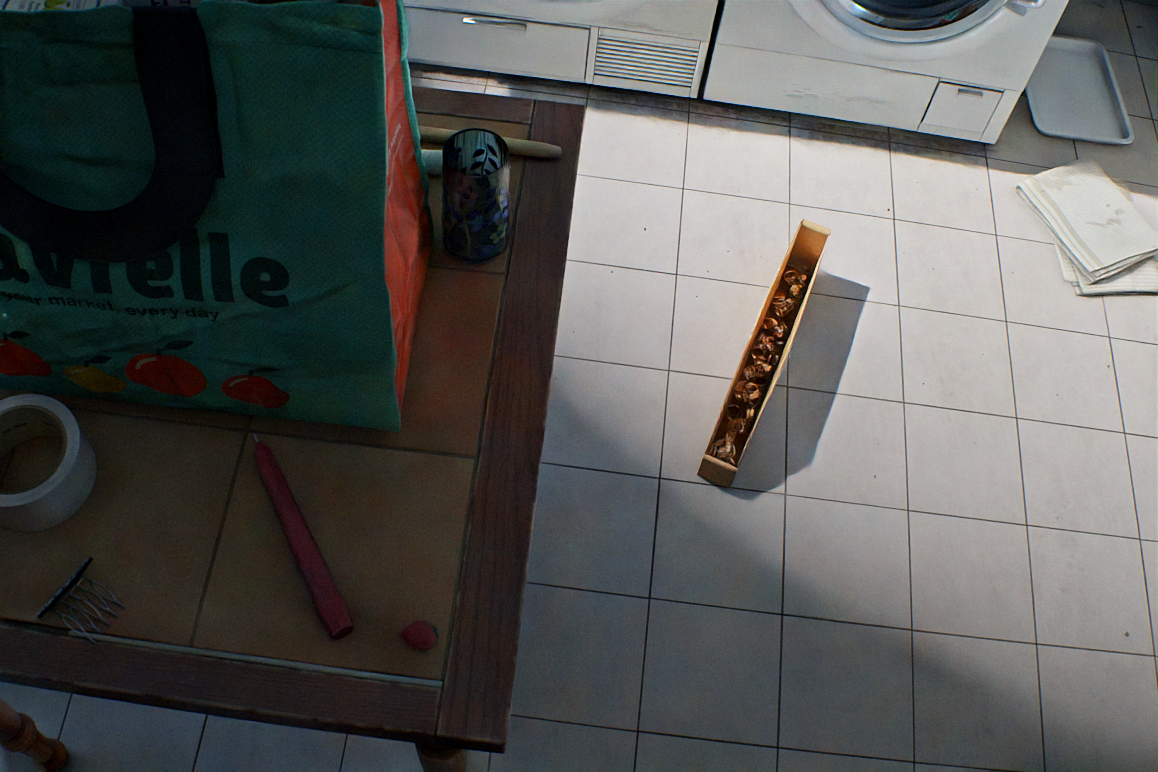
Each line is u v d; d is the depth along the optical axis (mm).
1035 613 1743
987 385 1960
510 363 1030
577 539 1758
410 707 864
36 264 825
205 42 695
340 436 981
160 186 767
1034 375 1979
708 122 2237
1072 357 2006
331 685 868
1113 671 1700
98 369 917
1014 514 1832
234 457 963
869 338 1993
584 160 2161
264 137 747
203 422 978
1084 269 2088
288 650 880
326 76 708
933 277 2076
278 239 802
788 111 2240
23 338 894
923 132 2240
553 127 1184
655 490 1811
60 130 758
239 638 882
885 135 2255
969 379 1964
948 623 1726
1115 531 1828
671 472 1830
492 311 1059
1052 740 1638
